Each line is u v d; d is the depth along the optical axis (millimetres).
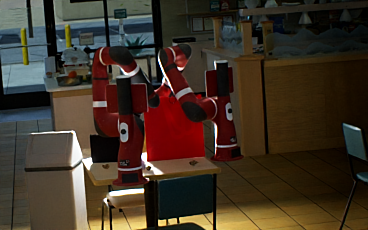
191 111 5736
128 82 5295
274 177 8782
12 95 15683
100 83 5454
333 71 9898
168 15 15555
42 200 6821
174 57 5884
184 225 5536
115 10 15231
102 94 5455
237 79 9849
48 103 15742
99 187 8986
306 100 9917
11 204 8548
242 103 9866
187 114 5760
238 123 10025
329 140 9982
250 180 8743
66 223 6808
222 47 11143
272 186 8411
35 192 6823
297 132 9954
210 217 7493
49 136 6896
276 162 9486
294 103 9912
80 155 7027
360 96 9954
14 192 9062
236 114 10086
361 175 6474
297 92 9899
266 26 9880
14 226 7717
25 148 11627
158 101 5593
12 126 13692
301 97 9909
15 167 10388
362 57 9860
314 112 9940
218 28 11274
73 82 9650
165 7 15535
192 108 5734
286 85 9881
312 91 9909
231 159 5786
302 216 7269
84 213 7062
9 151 11495
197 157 6003
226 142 5808
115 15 15242
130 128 5317
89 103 9691
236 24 10282
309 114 9939
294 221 7142
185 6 15556
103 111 5460
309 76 9886
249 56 9777
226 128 5813
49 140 6877
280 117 9920
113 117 5430
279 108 9907
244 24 9801
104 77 5466
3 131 13252
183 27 15598
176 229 5468
